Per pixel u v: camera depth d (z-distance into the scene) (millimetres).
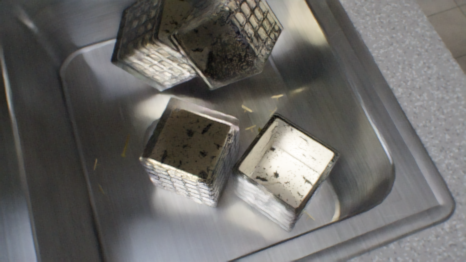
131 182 658
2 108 493
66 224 527
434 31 529
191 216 636
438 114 485
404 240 431
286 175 639
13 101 504
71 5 671
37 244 435
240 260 423
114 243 622
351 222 436
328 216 633
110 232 629
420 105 489
